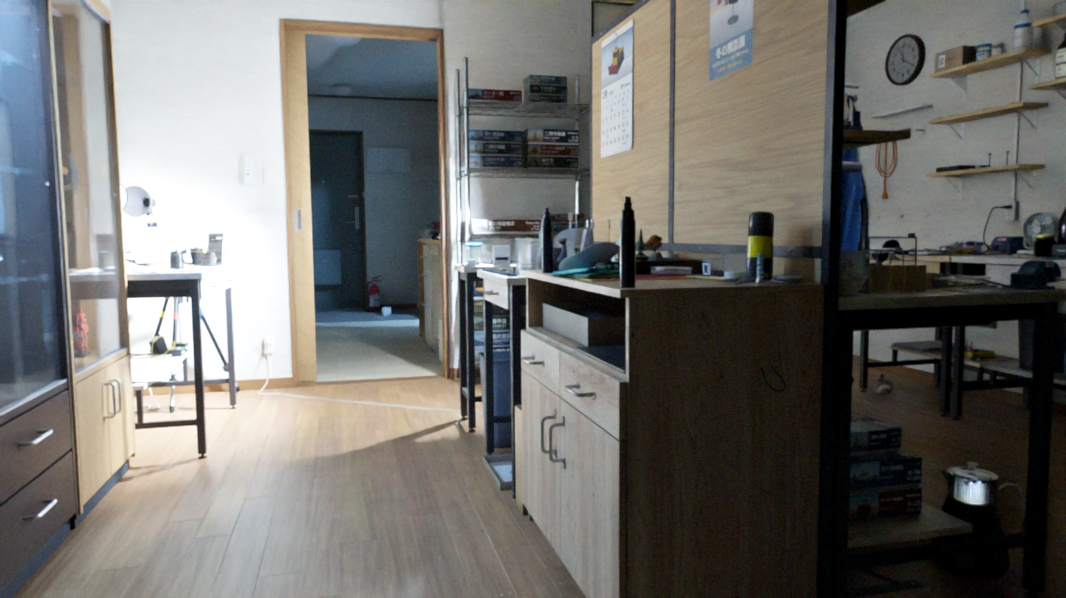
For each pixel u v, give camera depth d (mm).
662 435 1427
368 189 8360
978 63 3618
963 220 3926
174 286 2782
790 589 1530
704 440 1451
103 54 2575
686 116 2079
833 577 1578
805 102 1550
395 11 4159
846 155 4713
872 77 4559
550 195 4475
